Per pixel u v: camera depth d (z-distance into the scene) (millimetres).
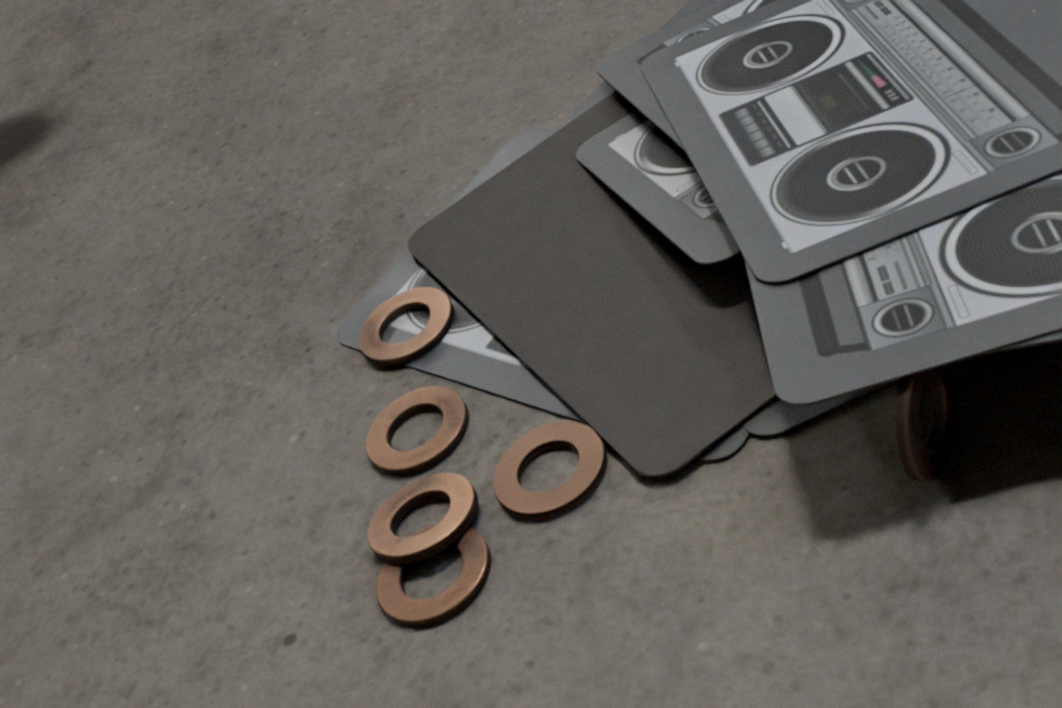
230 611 398
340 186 529
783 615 329
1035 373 348
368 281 481
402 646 366
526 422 405
